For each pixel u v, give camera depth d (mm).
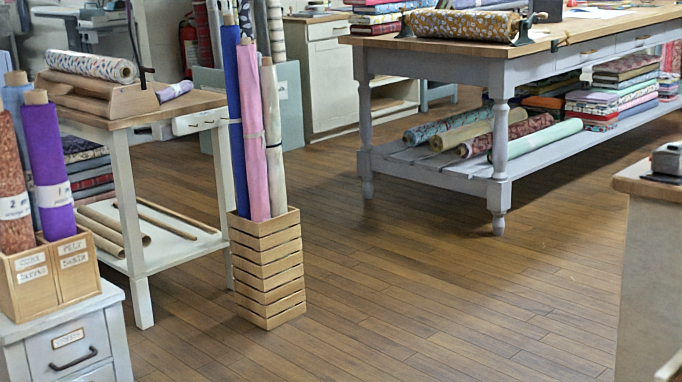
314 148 5020
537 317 2658
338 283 3003
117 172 2519
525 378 2296
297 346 2546
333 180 4318
